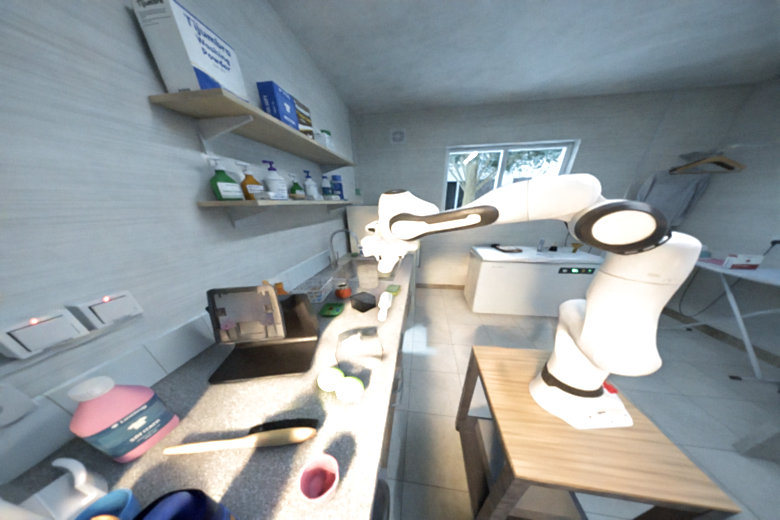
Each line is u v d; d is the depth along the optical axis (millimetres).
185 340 623
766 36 1150
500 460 809
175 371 593
